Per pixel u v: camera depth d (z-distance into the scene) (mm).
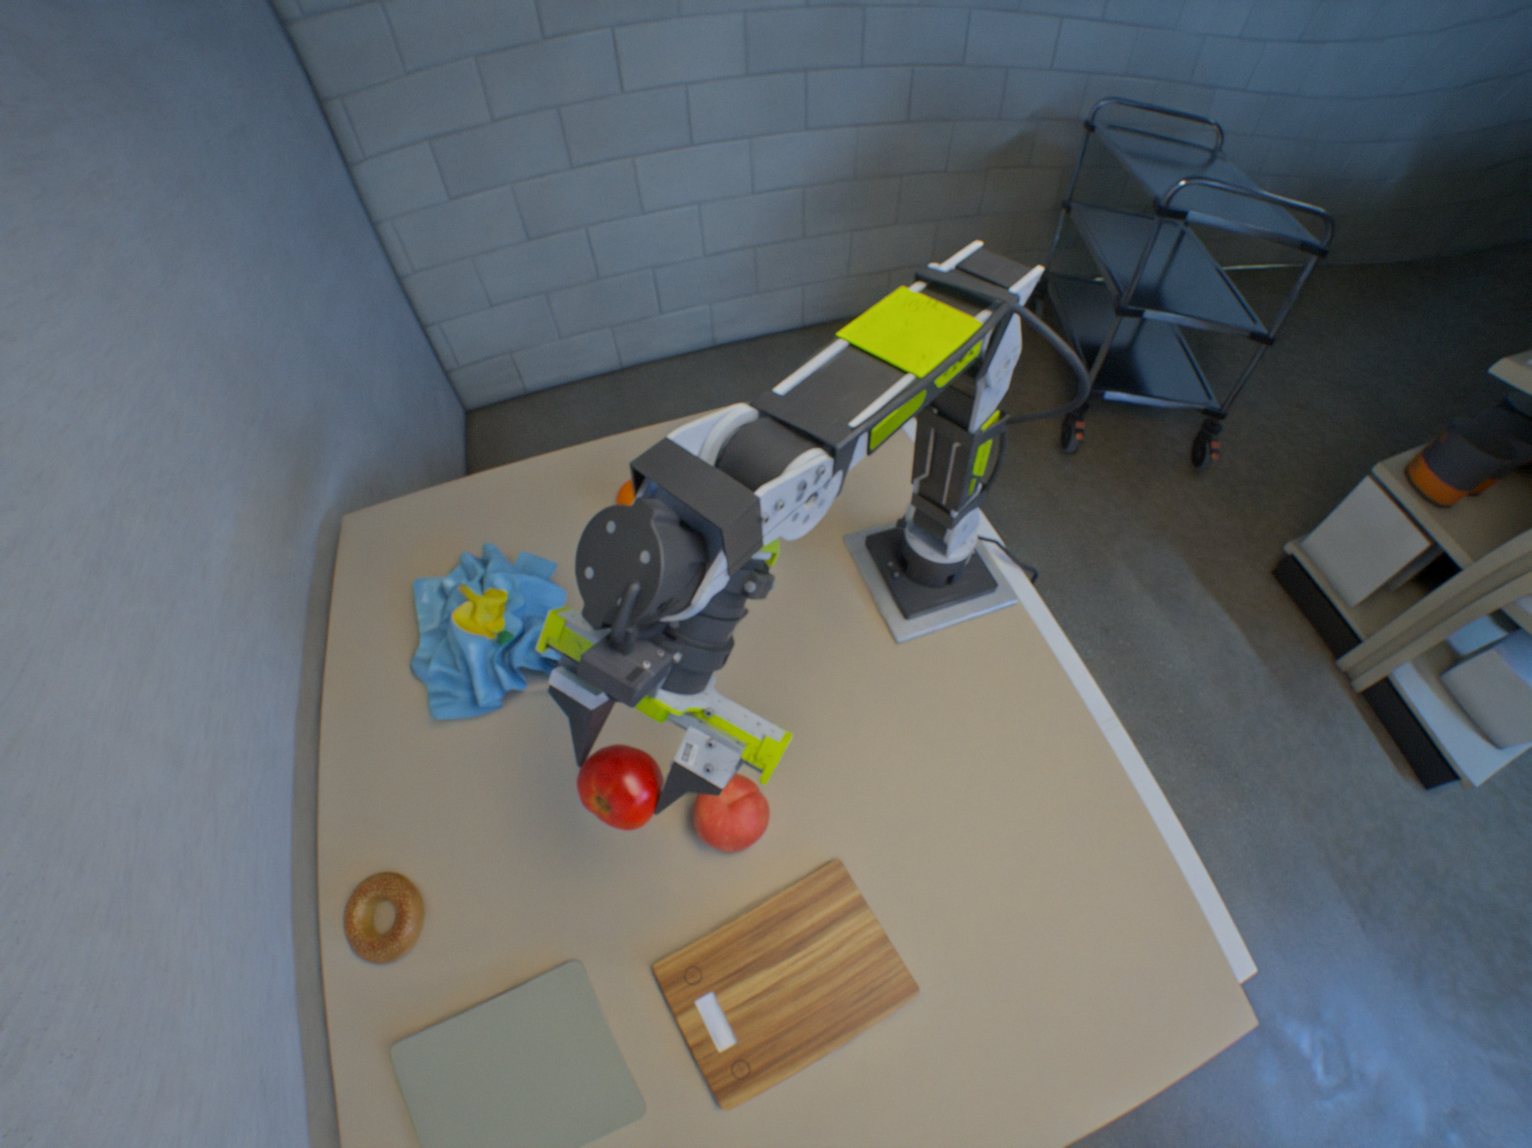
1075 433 1904
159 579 567
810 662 758
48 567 416
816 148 1857
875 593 797
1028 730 697
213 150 764
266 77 962
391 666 769
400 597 832
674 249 2015
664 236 1962
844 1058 516
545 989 540
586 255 1923
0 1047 311
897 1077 504
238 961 508
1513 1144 898
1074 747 682
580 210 1789
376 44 1172
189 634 601
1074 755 677
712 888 611
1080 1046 506
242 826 598
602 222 1850
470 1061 498
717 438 330
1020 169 2123
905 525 722
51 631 406
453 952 572
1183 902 574
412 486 1509
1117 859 607
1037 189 2219
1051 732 694
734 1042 516
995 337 383
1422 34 1964
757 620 794
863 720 712
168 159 657
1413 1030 990
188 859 496
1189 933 555
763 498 290
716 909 599
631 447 988
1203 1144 924
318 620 913
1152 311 1575
